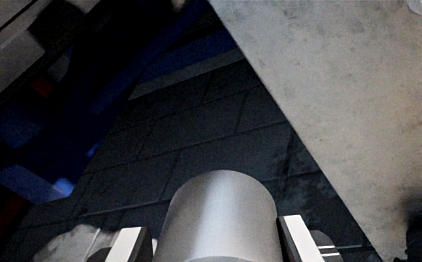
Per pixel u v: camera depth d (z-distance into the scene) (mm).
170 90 1525
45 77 1619
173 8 1283
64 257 1122
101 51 966
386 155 364
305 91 316
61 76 1602
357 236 719
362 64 288
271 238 98
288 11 262
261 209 108
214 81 1399
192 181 118
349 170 390
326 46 280
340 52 282
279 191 887
